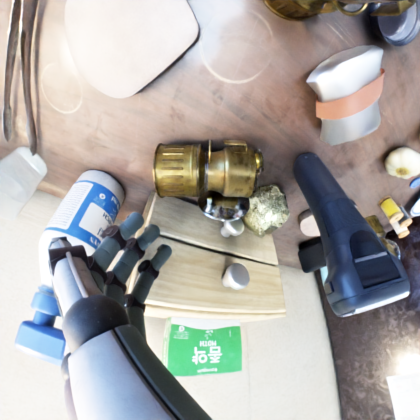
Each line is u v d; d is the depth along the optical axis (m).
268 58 0.108
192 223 0.218
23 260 0.167
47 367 0.120
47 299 0.109
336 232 0.113
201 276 0.183
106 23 0.071
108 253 0.096
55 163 0.181
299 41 0.094
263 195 0.209
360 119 0.111
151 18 0.074
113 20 0.071
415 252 0.281
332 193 0.132
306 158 0.169
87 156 0.178
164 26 0.079
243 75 0.120
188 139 0.169
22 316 0.134
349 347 0.334
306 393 0.264
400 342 0.235
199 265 0.190
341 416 0.251
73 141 0.159
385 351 0.254
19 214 0.190
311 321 0.406
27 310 0.141
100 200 0.177
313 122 0.148
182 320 0.184
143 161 0.189
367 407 0.212
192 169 0.143
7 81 0.085
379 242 0.096
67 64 0.098
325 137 0.141
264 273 0.237
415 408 0.131
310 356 0.333
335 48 0.093
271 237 0.295
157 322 0.233
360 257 0.096
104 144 0.167
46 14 0.061
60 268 0.053
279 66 0.112
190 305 0.158
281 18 0.083
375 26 0.066
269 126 0.156
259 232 0.221
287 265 0.460
